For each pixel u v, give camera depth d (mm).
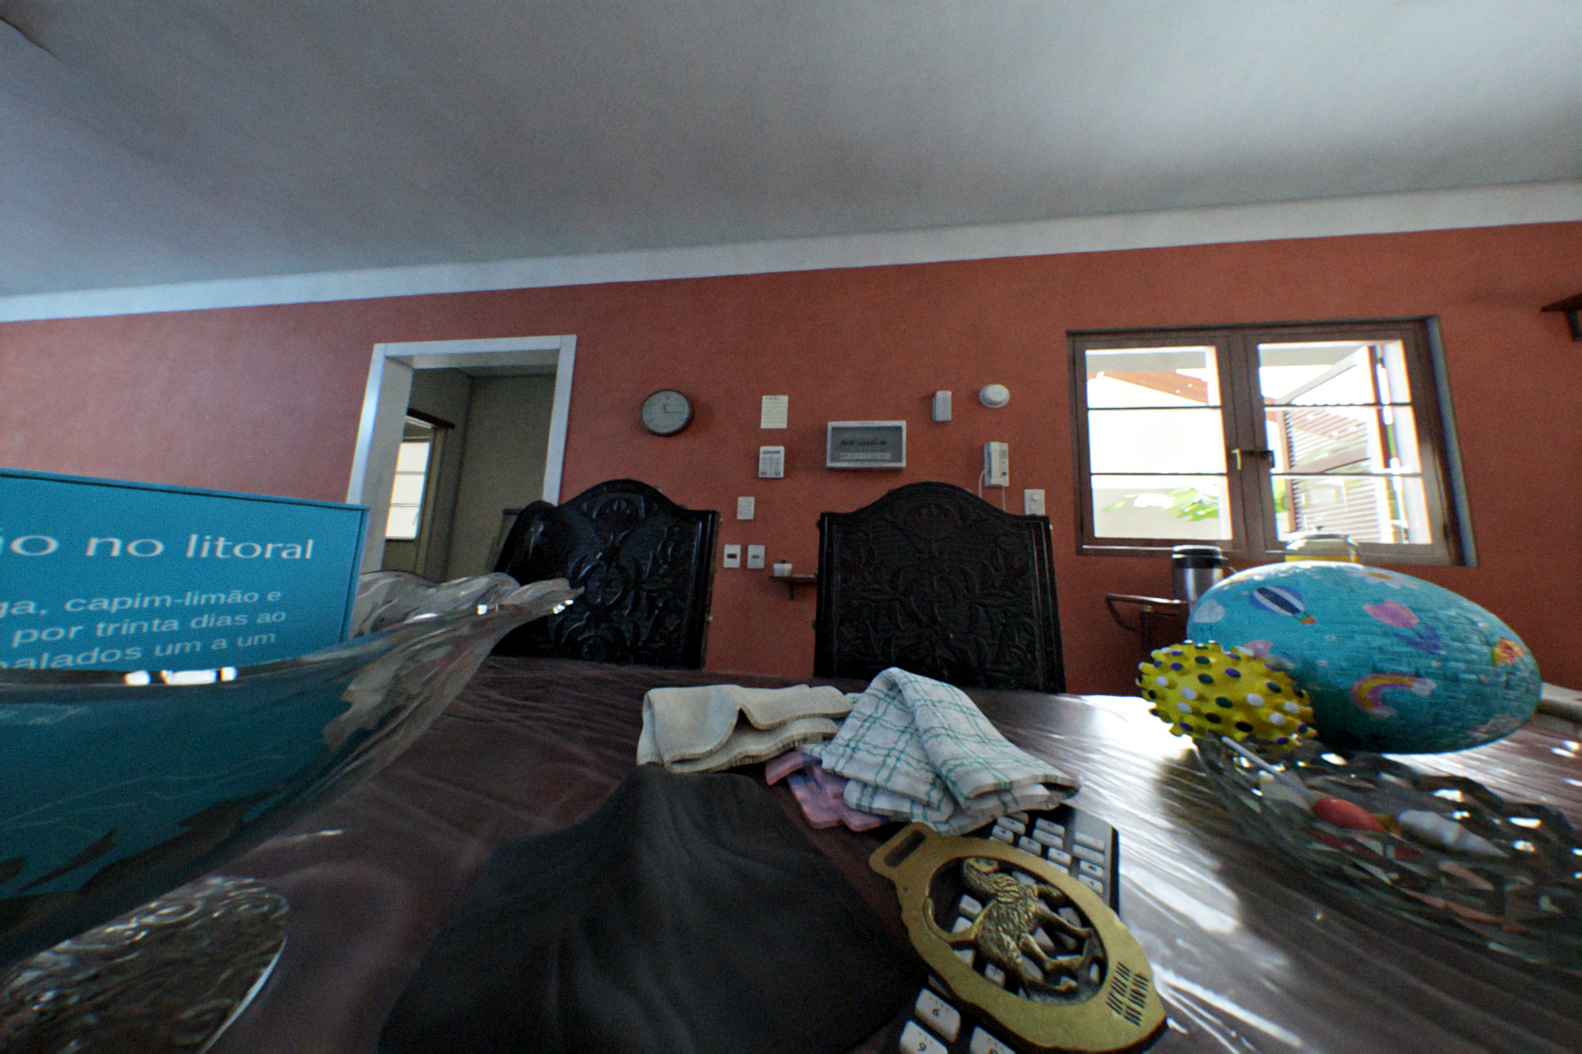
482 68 1314
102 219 1984
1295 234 1657
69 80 1386
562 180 1699
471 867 180
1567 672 1369
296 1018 121
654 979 122
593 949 125
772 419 1848
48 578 86
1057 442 1676
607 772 263
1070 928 136
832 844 202
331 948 142
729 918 152
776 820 218
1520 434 1471
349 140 1560
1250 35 1174
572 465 1952
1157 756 311
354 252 2152
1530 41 1168
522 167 1647
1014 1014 111
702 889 155
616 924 131
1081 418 1705
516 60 1290
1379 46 1190
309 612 121
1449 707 273
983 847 171
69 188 1814
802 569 1746
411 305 2201
